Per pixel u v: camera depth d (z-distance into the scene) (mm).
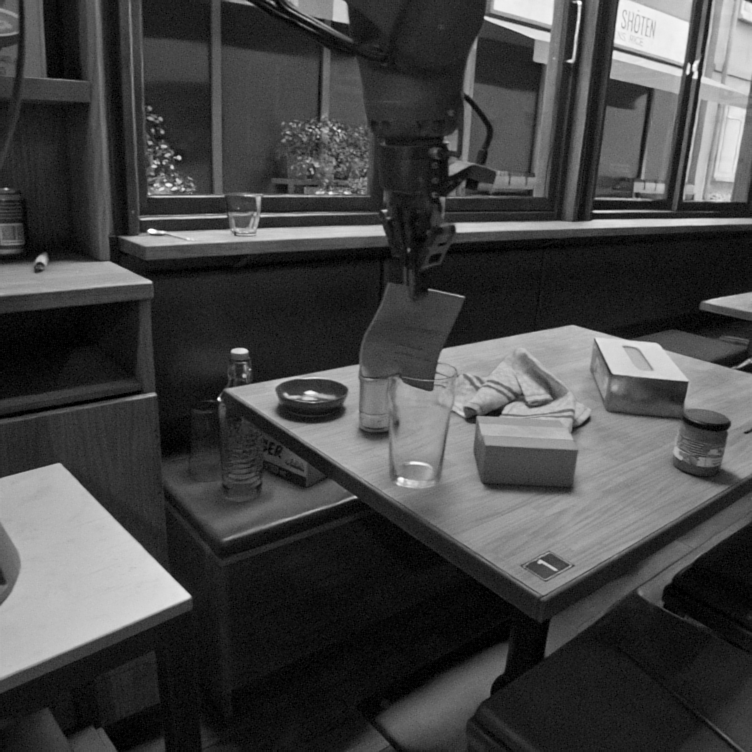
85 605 630
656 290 2672
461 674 1453
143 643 628
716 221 2784
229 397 1127
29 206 1229
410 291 754
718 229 2631
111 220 1350
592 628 970
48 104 1194
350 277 1698
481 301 2031
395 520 799
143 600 643
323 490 1373
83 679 591
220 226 1526
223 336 1521
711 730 789
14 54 997
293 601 1338
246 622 1275
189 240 1319
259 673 1335
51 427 974
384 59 604
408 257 749
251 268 1523
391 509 802
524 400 1105
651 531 756
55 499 817
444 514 774
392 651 1530
